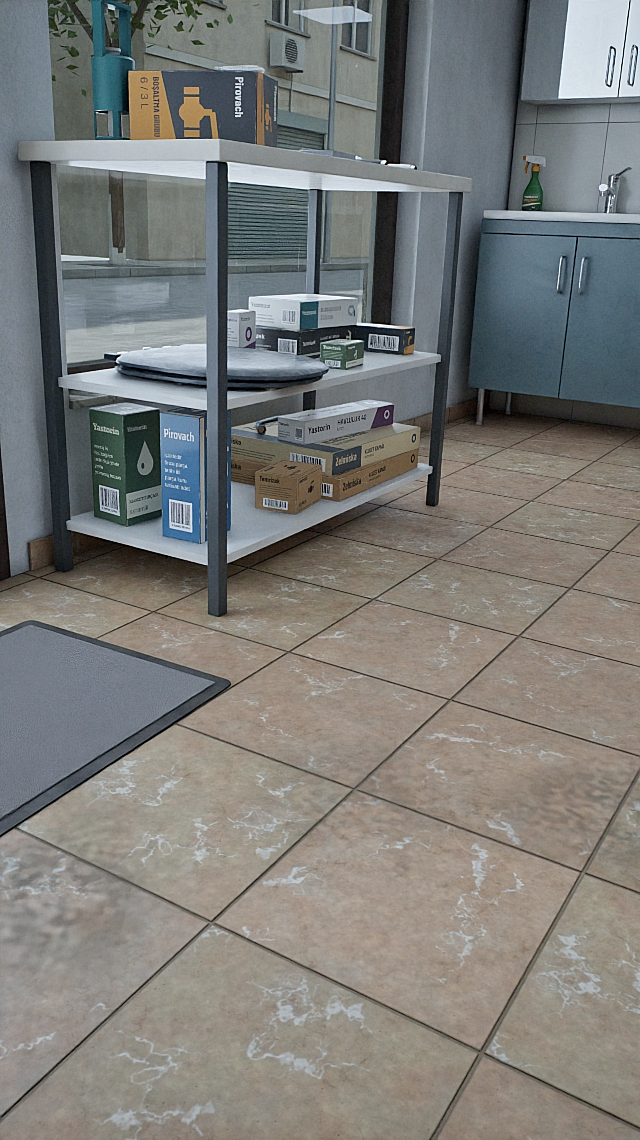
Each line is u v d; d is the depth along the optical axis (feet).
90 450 7.402
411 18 10.694
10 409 6.650
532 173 12.874
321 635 6.182
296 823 4.228
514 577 7.368
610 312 11.667
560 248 11.771
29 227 6.470
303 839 4.121
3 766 4.540
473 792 4.516
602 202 12.758
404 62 10.827
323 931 3.586
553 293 11.964
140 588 6.850
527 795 4.509
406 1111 2.868
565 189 12.959
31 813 4.206
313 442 8.003
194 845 4.051
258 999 3.260
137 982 3.312
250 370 6.366
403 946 3.527
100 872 3.862
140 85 5.938
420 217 11.304
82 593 6.716
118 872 3.865
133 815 4.239
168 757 4.708
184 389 6.372
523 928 3.644
